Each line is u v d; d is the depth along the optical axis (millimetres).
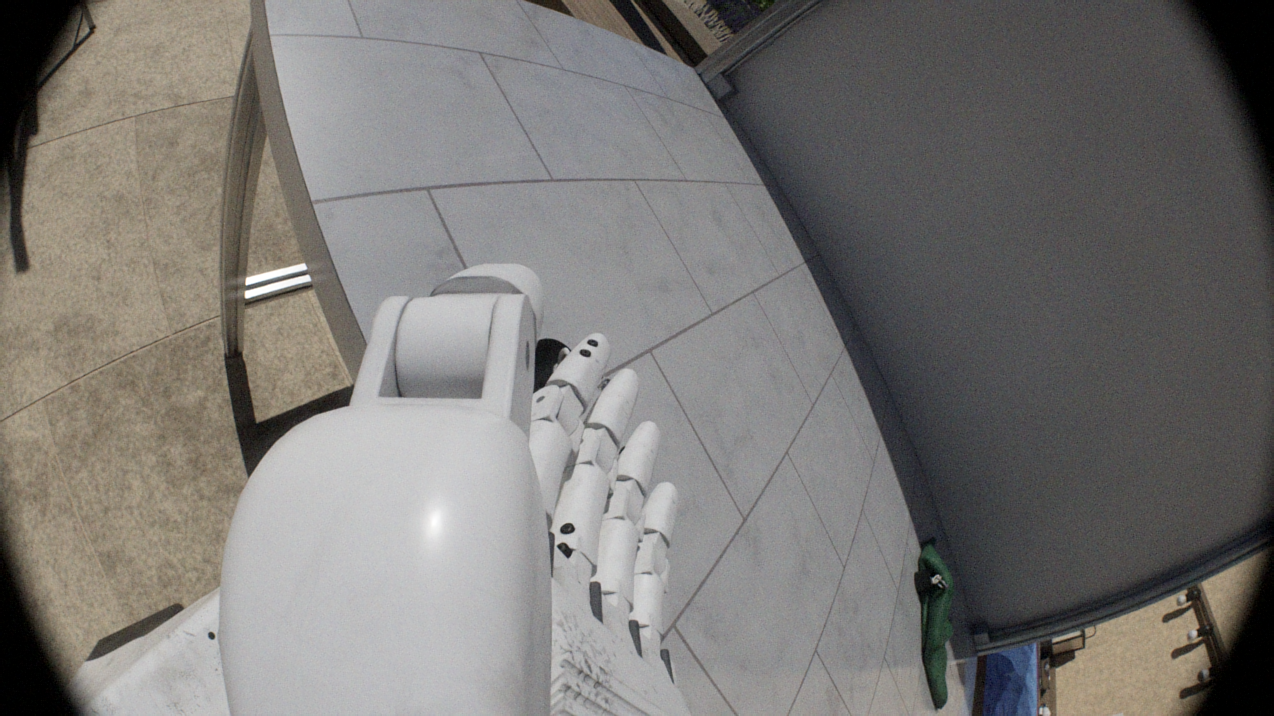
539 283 64
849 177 700
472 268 54
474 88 296
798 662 298
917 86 583
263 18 184
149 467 472
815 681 303
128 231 521
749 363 414
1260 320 285
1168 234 395
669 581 247
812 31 640
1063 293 547
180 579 447
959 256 637
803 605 330
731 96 752
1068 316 550
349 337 192
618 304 314
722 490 314
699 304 392
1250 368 313
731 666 251
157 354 536
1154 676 663
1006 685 899
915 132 613
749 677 257
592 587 98
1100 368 532
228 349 612
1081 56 397
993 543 718
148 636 257
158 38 580
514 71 341
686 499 285
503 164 287
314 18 208
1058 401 592
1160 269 421
